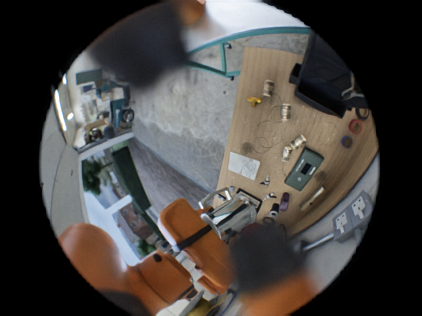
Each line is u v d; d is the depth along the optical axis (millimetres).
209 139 1604
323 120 238
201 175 2106
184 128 1810
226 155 557
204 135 1625
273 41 559
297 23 99
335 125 214
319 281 115
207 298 633
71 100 2678
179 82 1418
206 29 253
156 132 2438
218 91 1176
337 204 244
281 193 455
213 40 277
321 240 216
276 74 266
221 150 1566
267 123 372
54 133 953
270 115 351
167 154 2549
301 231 380
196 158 1970
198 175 2164
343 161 230
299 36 388
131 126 3433
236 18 180
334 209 249
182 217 193
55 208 517
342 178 242
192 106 1503
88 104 3734
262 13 129
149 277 87
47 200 425
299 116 288
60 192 746
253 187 542
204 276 137
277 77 269
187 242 153
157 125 2284
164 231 167
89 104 3740
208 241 178
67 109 2253
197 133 1689
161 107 1928
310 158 294
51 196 534
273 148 400
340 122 198
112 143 2984
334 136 230
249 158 480
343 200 218
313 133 279
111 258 57
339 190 239
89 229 70
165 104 1822
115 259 61
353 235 108
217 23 220
